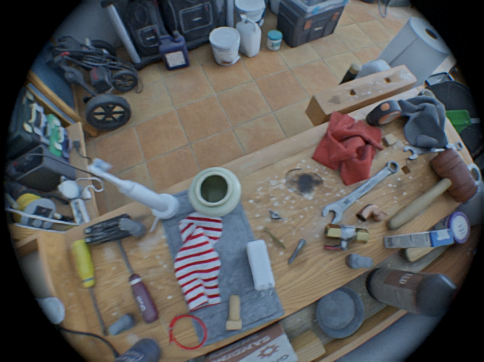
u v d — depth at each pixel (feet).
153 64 5.457
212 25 5.243
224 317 1.261
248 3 5.047
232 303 1.232
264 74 5.373
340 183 1.547
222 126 4.885
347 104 1.764
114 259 1.359
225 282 1.325
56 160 3.118
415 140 1.665
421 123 1.631
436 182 1.561
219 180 1.443
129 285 1.312
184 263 1.330
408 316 1.355
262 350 1.019
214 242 1.390
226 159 4.635
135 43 5.418
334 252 1.398
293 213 1.475
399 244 1.259
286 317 1.402
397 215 1.406
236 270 1.349
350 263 1.313
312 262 1.377
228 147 4.724
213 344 1.217
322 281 1.341
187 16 4.699
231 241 1.403
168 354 1.189
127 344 1.195
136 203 1.479
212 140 4.771
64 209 3.535
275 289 1.324
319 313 1.399
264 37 5.809
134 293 1.219
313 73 5.419
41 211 2.980
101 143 4.720
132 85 5.077
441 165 1.452
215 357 1.151
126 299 1.284
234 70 5.399
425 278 0.974
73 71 3.897
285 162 1.591
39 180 3.151
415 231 1.442
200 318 1.256
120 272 1.335
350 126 1.628
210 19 5.046
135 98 5.108
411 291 1.008
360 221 1.463
